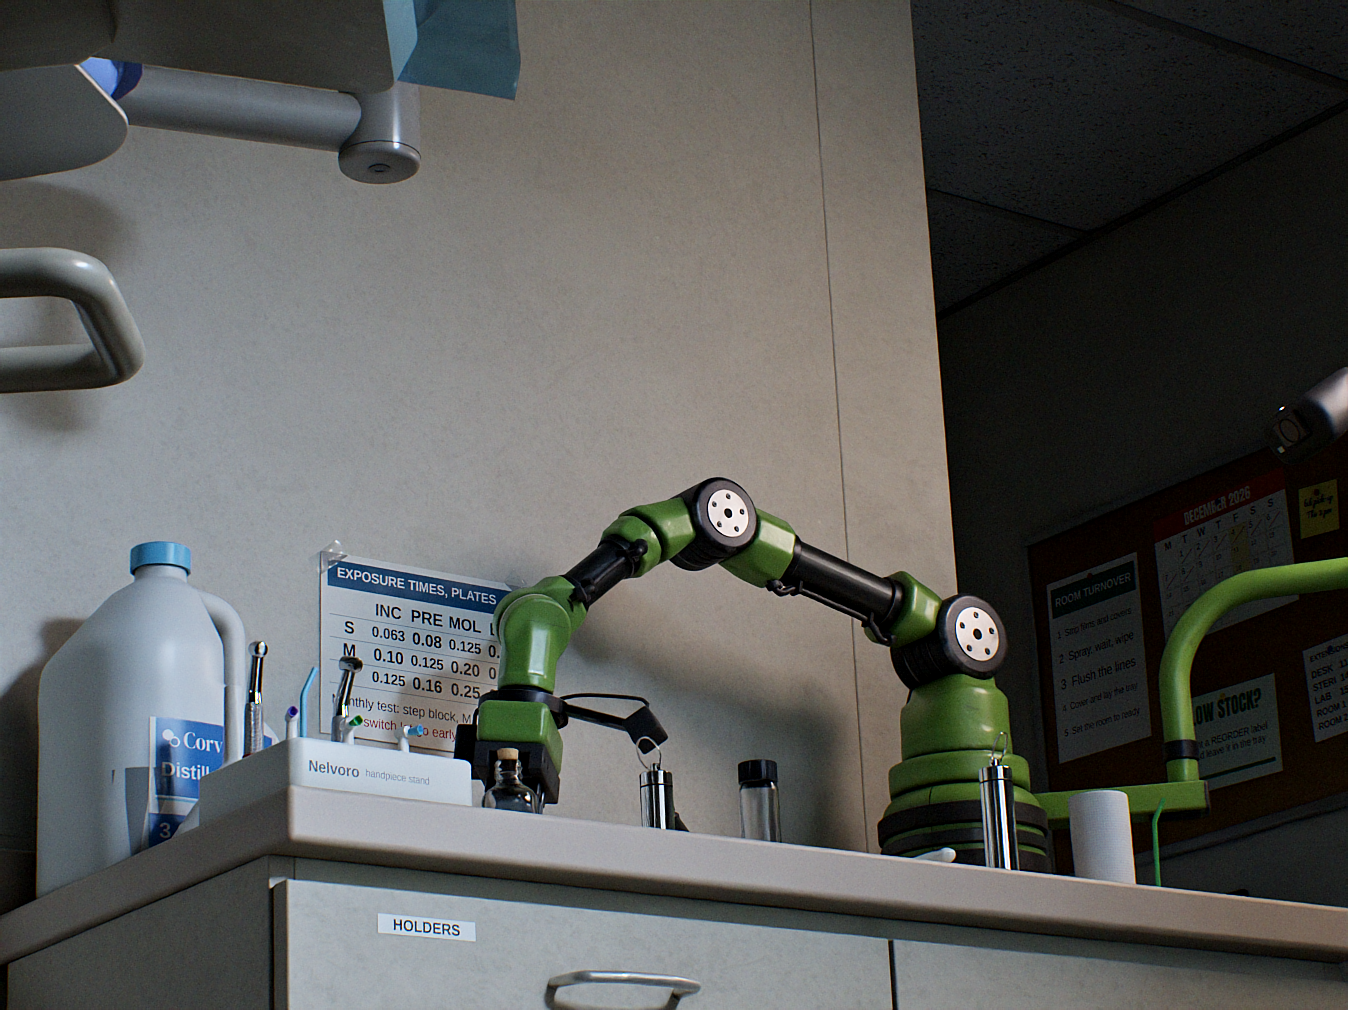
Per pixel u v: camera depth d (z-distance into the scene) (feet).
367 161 7.055
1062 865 15.857
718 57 9.376
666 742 8.477
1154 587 15.623
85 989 6.683
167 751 6.914
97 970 6.647
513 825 6.302
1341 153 15.073
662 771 7.201
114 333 2.899
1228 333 15.535
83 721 6.997
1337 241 15.004
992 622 8.526
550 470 8.523
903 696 9.038
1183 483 15.568
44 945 6.881
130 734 6.912
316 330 8.203
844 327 9.345
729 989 6.563
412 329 8.390
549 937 6.335
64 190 7.871
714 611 8.715
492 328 8.553
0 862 7.159
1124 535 15.868
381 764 6.249
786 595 8.274
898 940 6.879
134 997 6.477
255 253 8.161
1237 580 8.526
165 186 8.057
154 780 6.879
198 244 8.064
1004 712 8.435
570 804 8.226
